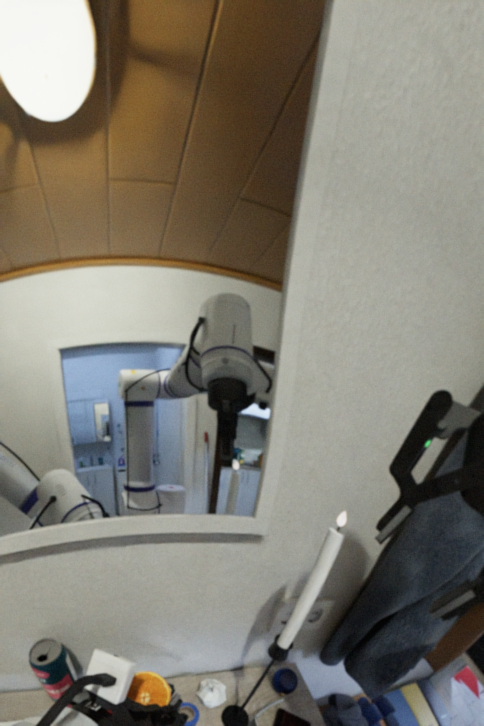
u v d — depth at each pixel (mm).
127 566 317
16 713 475
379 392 103
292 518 267
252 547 305
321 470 207
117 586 341
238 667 543
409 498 74
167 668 514
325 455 190
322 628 462
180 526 264
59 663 361
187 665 513
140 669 506
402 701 828
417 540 196
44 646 374
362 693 885
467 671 1330
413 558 210
